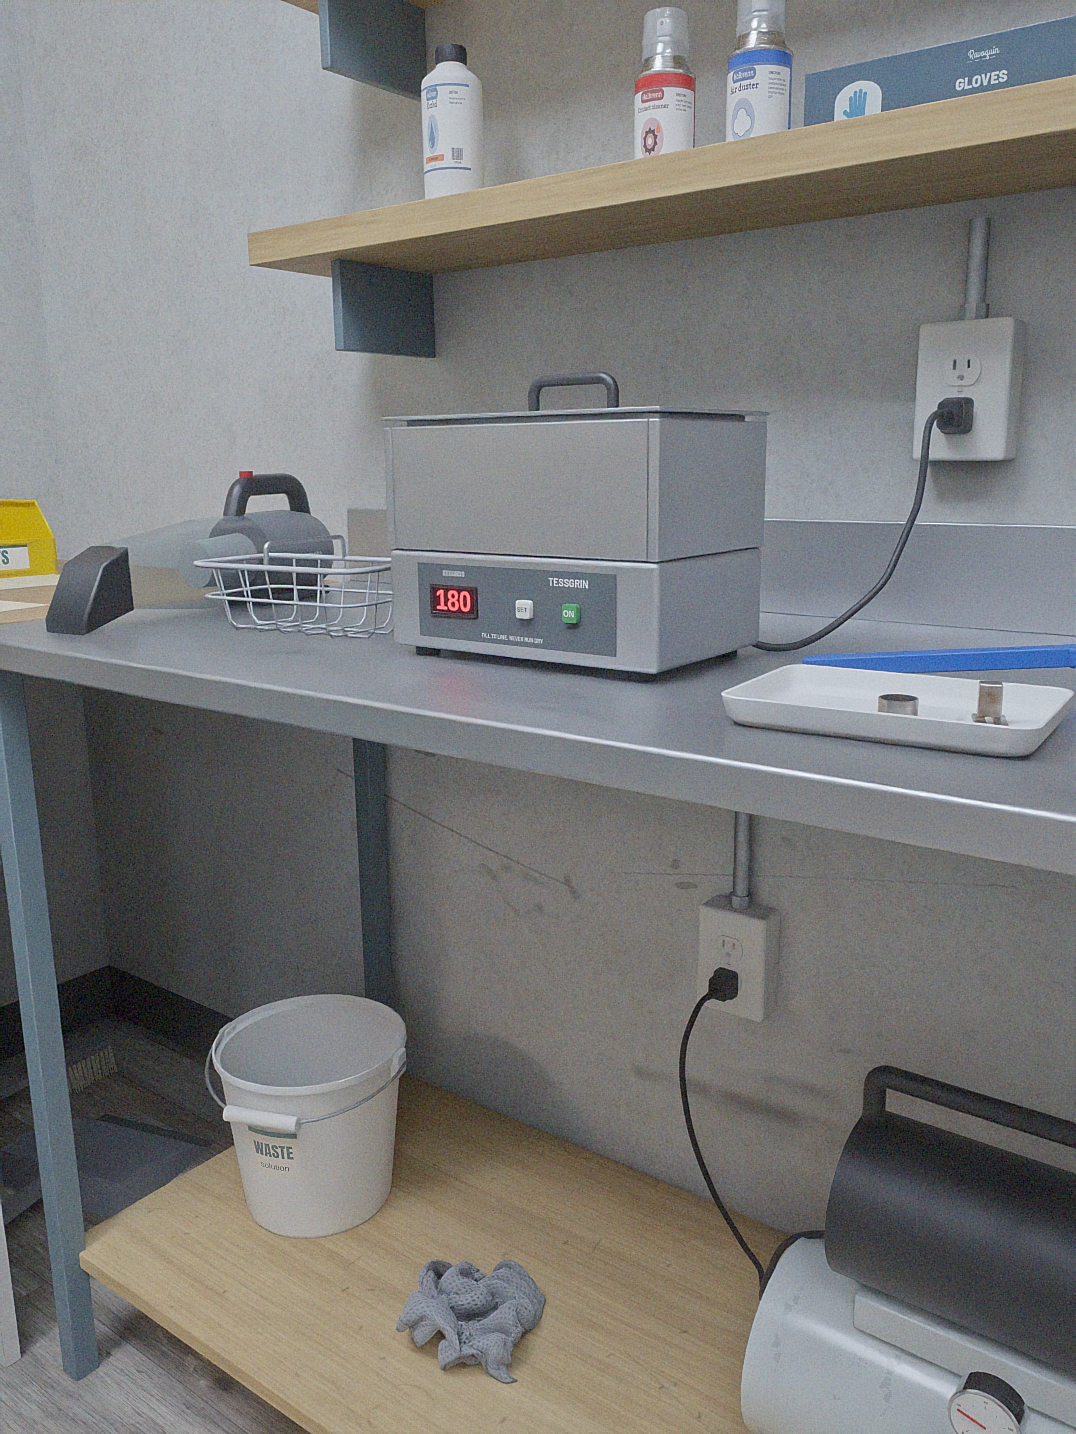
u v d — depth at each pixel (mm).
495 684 866
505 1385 1128
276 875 1858
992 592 1093
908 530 995
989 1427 812
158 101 1696
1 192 1885
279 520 1357
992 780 598
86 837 2152
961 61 896
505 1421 1086
